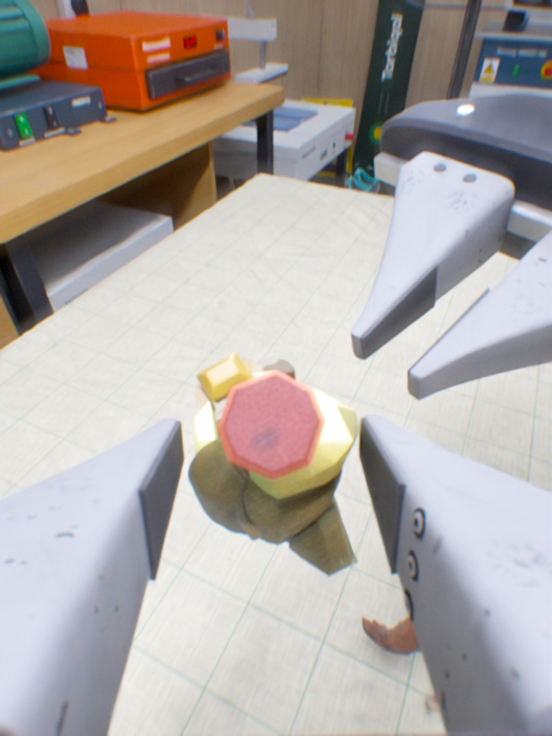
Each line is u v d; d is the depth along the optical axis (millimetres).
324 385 584
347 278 776
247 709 334
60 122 956
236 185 1894
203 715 331
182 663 355
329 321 685
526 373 604
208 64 1205
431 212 159
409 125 183
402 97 2769
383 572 408
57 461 493
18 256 759
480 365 137
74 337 651
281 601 389
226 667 353
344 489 471
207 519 444
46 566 59
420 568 74
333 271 793
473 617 56
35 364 608
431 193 164
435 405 560
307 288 752
